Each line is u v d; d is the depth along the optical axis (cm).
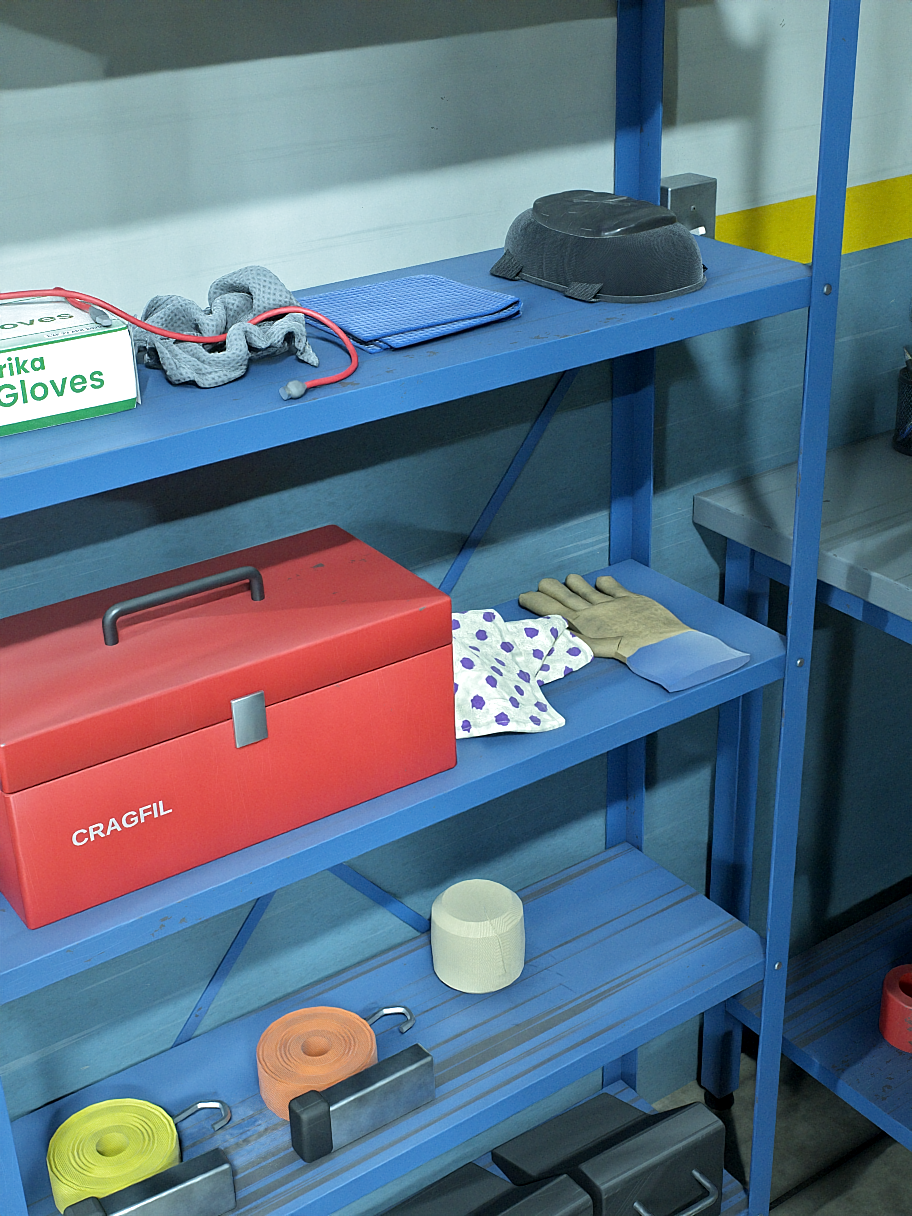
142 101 140.7
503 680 159.9
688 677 164.6
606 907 198.8
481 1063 175.2
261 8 144.0
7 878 133.9
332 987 187.0
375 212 158.1
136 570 156.7
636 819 208.6
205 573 151.4
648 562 191.6
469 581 182.0
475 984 183.0
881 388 211.6
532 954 191.2
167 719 132.9
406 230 160.9
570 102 167.0
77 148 138.9
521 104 163.6
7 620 143.9
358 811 147.2
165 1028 179.1
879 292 204.8
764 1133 202.1
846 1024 220.1
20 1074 169.8
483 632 165.9
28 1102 171.7
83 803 131.2
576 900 200.2
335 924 188.6
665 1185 197.9
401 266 162.1
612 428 185.1
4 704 130.5
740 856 217.4
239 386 129.7
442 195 161.9
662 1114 208.6
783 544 187.0
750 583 198.9
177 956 176.5
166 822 136.5
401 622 143.2
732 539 194.1
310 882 184.0
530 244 153.5
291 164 151.1
